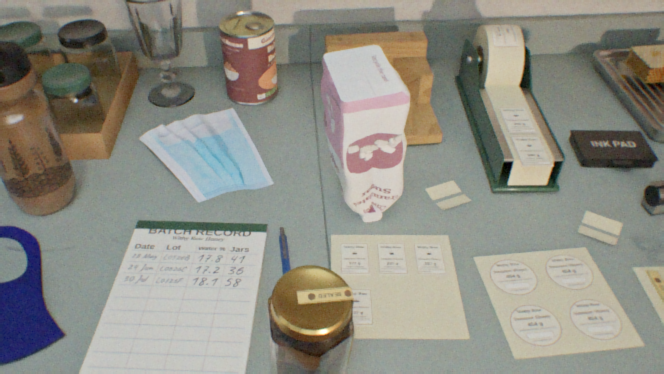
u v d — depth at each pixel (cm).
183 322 57.2
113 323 57.2
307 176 74.3
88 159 77.2
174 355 54.5
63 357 55.2
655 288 60.5
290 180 73.8
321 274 48.9
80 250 65.3
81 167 76.0
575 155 77.0
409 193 71.8
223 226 66.7
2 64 57.8
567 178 73.6
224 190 72.2
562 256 63.7
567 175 74.0
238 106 86.2
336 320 46.0
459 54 95.7
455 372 53.7
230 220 68.6
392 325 57.4
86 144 75.6
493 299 59.7
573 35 94.6
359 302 59.4
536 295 60.0
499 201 70.6
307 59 94.7
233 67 82.6
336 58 61.5
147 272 61.9
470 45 82.5
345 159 60.5
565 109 84.9
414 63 82.0
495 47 78.2
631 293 60.2
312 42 92.8
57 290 61.2
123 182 73.8
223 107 86.0
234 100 86.6
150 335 56.1
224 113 84.8
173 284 60.7
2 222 68.7
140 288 60.4
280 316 46.0
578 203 70.2
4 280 62.2
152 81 91.5
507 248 65.0
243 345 55.2
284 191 72.3
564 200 70.6
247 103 85.9
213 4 89.8
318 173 74.7
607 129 81.2
